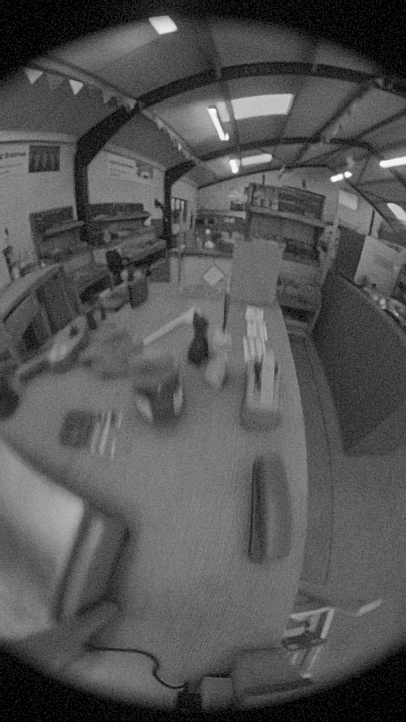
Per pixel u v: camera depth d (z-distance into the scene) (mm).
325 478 961
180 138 2295
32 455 226
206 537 177
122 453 258
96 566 96
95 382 363
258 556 148
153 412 285
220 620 78
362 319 1123
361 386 1070
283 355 442
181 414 319
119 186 2624
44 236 1660
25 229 1318
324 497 865
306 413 1361
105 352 397
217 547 166
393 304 1072
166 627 65
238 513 201
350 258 1296
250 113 1467
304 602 153
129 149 2146
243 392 357
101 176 2054
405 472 812
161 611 87
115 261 2140
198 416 317
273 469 205
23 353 1543
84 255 2252
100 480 223
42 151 738
